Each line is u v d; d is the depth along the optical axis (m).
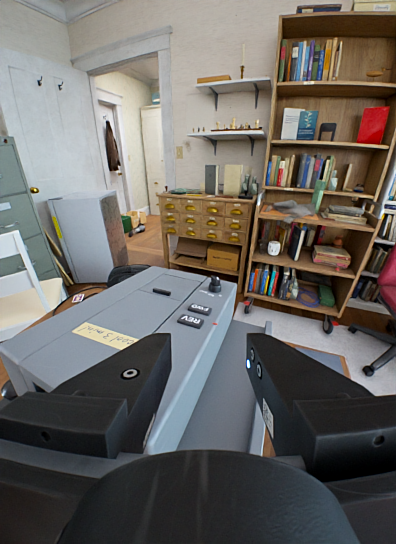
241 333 0.339
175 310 0.259
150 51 1.503
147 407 0.074
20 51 1.354
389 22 0.820
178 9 1.302
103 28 1.538
